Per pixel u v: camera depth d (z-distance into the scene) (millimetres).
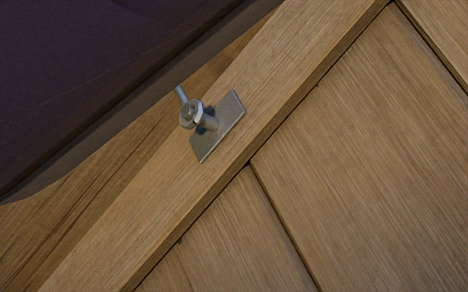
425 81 662
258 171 730
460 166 626
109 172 995
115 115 51
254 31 952
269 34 747
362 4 699
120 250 778
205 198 745
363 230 657
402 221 641
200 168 750
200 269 737
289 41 732
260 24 950
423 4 683
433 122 648
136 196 785
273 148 728
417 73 668
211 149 746
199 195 744
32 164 51
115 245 783
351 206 669
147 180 782
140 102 52
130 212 783
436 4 676
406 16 697
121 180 1000
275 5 50
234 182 742
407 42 681
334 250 667
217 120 748
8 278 1031
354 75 701
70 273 806
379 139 671
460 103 640
